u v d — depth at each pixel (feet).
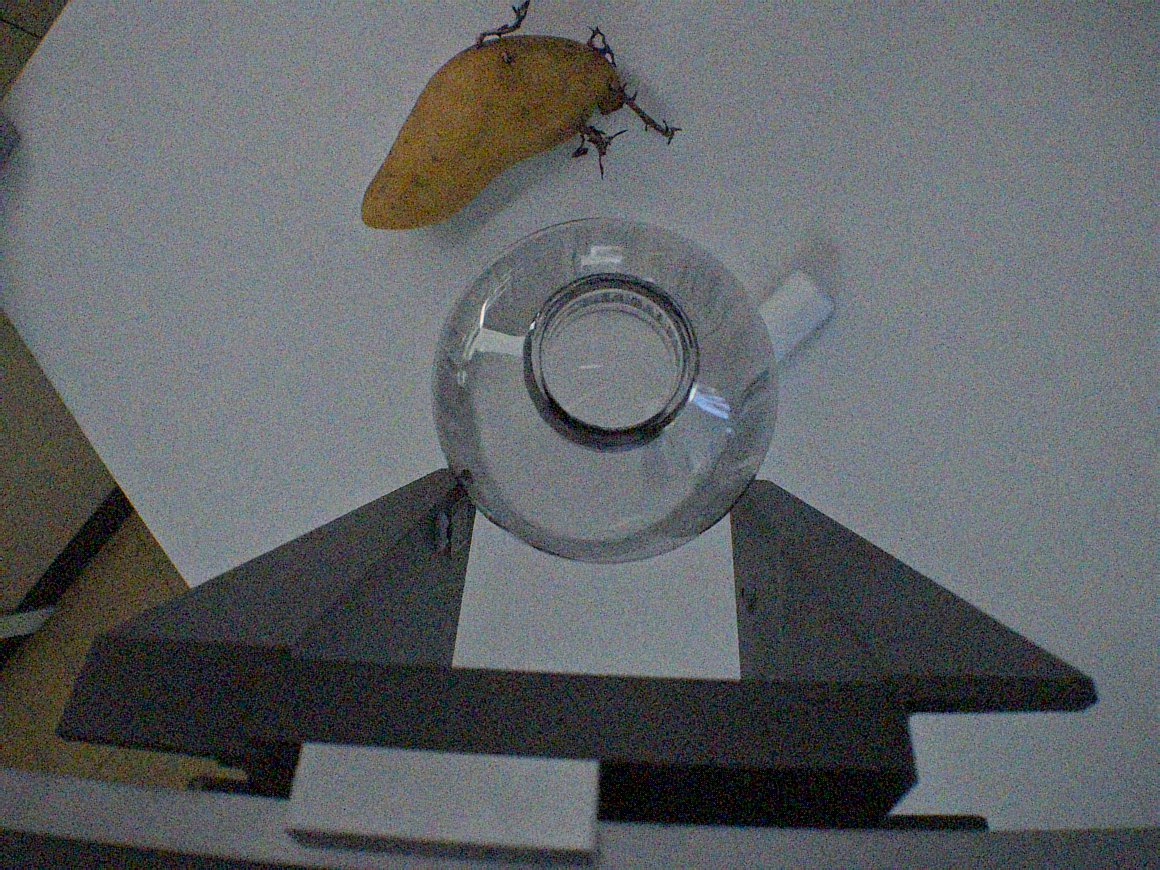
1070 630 0.991
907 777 0.205
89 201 1.516
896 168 1.071
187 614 0.266
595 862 0.205
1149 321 0.971
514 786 0.202
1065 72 1.006
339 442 1.325
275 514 1.361
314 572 0.316
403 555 0.373
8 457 3.771
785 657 0.367
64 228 1.536
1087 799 0.977
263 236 1.383
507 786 0.202
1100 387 0.988
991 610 1.022
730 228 1.138
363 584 0.313
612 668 1.175
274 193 1.379
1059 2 1.008
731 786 0.215
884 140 1.076
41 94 1.571
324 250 1.344
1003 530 1.020
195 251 1.429
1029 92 1.020
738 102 1.139
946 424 1.045
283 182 1.374
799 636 0.342
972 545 1.031
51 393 3.649
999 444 1.024
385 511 0.422
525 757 0.206
